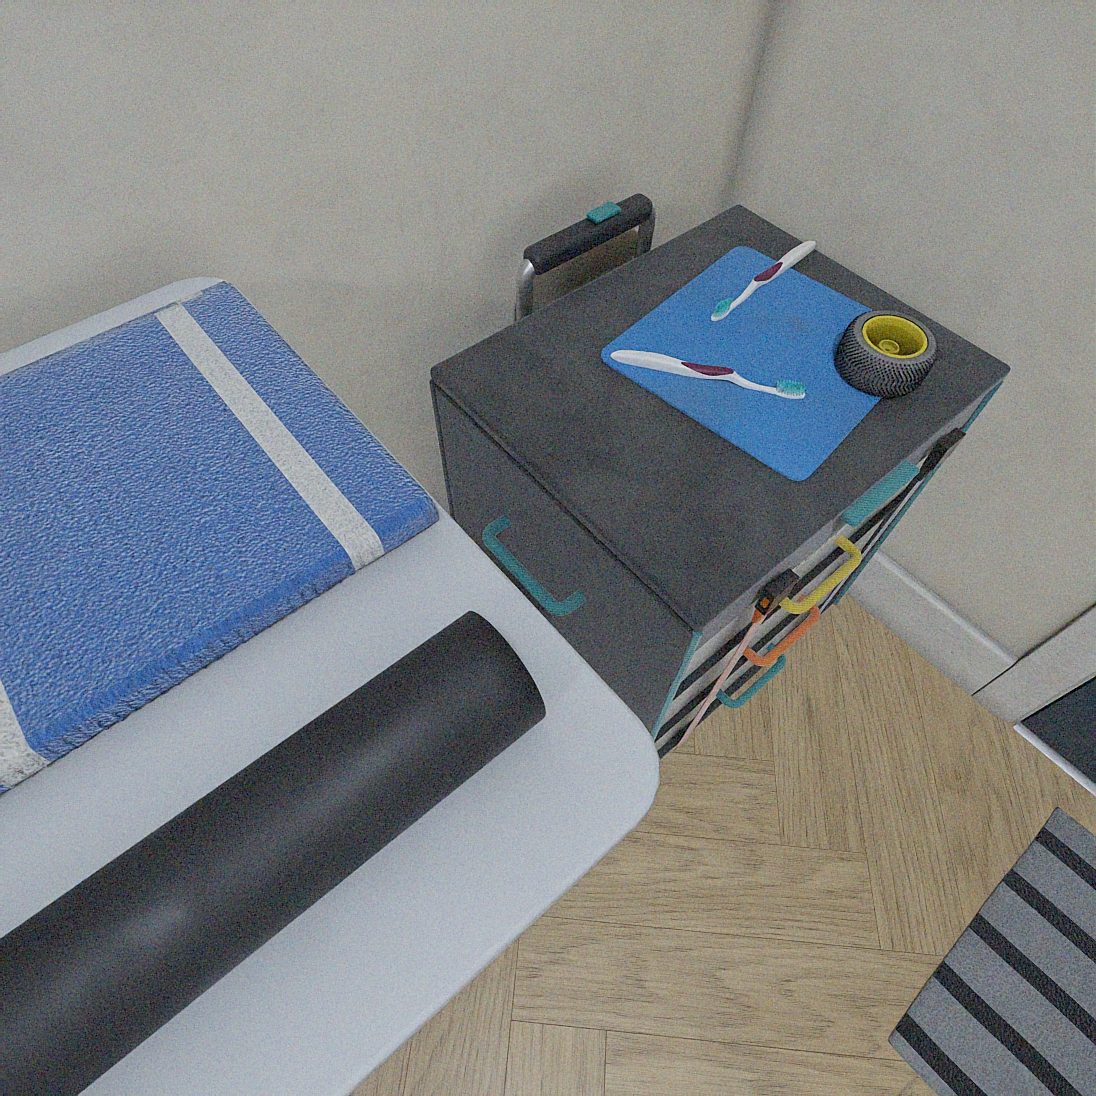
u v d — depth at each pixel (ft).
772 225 2.768
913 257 2.696
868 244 2.807
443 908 1.005
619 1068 2.770
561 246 2.395
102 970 0.818
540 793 1.093
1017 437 2.758
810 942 3.020
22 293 1.621
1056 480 2.730
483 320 2.684
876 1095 2.740
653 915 3.063
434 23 1.828
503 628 1.245
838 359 2.291
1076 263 2.294
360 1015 0.934
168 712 1.151
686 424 2.188
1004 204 2.363
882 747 3.485
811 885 3.140
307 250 2.016
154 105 1.549
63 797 1.076
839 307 2.488
